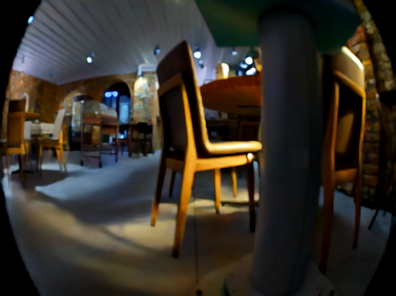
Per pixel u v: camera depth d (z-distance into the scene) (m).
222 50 5.146
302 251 0.360
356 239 0.623
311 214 0.359
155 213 1.111
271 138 0.399
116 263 0.690
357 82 0.599
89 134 6.247
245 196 1.855
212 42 4.719
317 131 0.352
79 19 2.776
